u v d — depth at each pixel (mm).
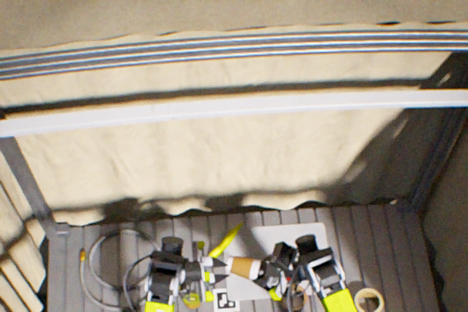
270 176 2086
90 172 1977
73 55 1449
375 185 2163
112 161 1927
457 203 1951
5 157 1754
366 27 1483
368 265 2184
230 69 1585
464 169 1839
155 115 1352
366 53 1565
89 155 1896
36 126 1347
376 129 1889
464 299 1974
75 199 2095
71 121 1350
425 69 1633
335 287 1649
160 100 1682
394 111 1796
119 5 1438
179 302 2139
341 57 1583
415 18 1547
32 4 1400
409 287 2154
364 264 2185
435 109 1813
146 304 1632
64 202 2113
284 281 1762
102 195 2123
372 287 2154
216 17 1506
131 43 1451
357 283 2160
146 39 1473
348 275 2171
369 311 2124
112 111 1358
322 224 2236
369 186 2163
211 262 1741
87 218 2220
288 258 1713
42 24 1463
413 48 1477
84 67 1458
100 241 2208
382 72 1634
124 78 1593
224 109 1356
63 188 2030
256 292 2146
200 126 1814
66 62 1434
